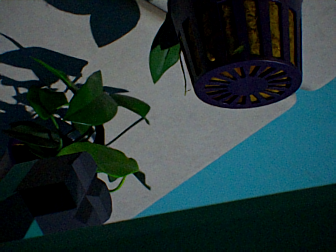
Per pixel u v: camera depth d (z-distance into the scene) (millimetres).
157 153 363
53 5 270
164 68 263
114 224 67
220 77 193
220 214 61
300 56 202
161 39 241
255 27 190
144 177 318
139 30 287
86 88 261
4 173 289
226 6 194
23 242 68
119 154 267
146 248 58
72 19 277
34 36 282
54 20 276
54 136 295
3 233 101
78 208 110
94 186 119
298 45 197
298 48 196
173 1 213
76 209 106
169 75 313
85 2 271
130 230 63
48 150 298
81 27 281
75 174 109
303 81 331
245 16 192
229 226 58
